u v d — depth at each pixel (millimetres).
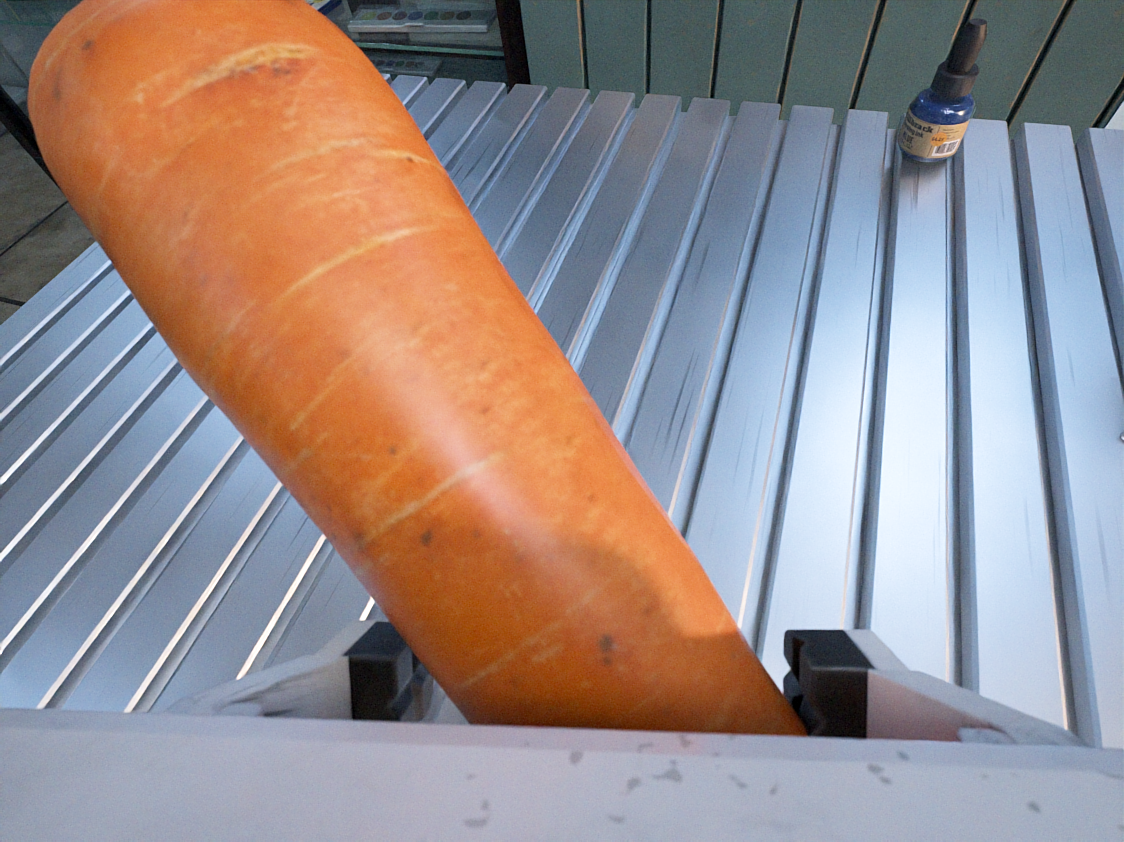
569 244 400
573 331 338
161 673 255
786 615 240
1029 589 237
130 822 52
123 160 87
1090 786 53
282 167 86
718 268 357
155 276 90
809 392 300
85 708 245
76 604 271
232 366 87
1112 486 258
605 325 339
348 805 53
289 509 289
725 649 89
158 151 87
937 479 267
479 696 87
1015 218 358
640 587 85
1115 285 326
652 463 285
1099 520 250
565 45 738
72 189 94
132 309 385
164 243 87
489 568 83
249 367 86
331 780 56
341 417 83
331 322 84
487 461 83
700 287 349
